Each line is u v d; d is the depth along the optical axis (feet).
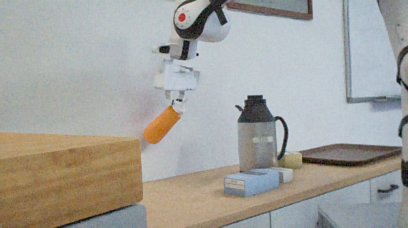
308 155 5.478
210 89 4.906
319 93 6.336
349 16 6.814
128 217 0.683
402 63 2.572
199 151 4.784
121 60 4.146
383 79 7.535
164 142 4.470
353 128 6.956
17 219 0.541
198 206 3.218
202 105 4.823
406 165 2.783
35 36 3.606
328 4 6.525
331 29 6.571
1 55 3.427
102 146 0.650
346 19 6.765
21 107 3.523
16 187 0.541
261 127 4.224
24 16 3.549
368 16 7.215
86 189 0.623
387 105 7.740
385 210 3.222
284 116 5.787
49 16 3.687
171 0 4.555
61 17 3.757
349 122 6.878
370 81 7.230
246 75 5.305
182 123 4.631
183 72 3.974
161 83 3.726
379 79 7.439
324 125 6.411
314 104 6.249
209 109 4.892
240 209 3.077
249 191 3.464
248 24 5.341
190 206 3.229
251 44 5.373
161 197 3.572
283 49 5.792
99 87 3.989
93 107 3.946
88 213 0.626
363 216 3.096
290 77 5.885
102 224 0.642
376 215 3.105
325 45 6.457
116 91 4.106
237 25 5.212
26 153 0.560
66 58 3.782
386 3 2.791
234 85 5.164
